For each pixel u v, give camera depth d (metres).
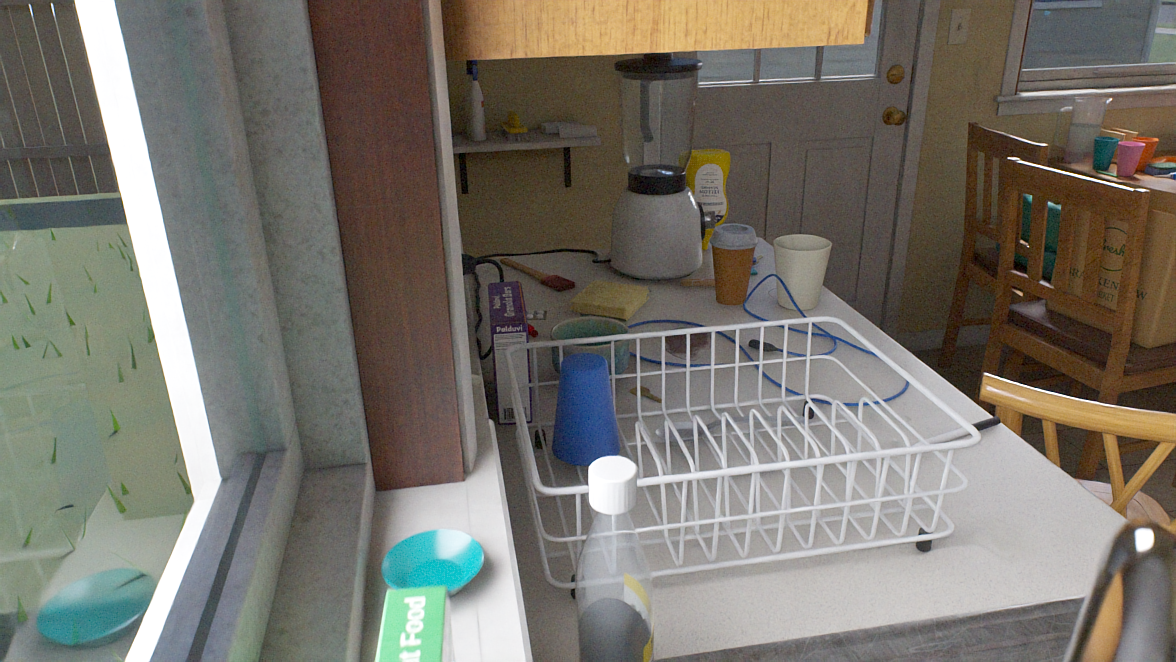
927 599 0.731
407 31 0.480
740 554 0.758
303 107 0.468
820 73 2.878
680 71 1.362
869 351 1.192
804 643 0.681
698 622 0.712
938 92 2.966
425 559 0.514
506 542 0.535
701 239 1.523
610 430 0.900
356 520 0.502
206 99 0.423
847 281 3.195
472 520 0.557
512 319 0.989
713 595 0.742
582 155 2.832
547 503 0.876
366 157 0.503
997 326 2.522
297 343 0.519
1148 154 2.844
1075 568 0.763
